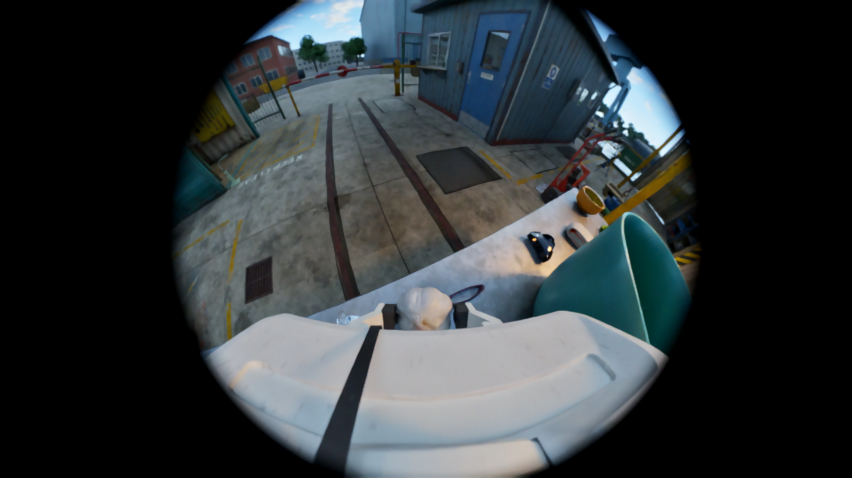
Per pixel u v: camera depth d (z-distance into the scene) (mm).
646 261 157
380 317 96
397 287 286
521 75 1356
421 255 1226
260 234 1106
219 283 742
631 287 79
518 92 1601
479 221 1471
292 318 59
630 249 182
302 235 1180
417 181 1675
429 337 62
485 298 290
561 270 212
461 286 299
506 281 313
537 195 1829
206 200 1115
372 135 2219
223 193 1308
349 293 995
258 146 2053
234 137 1845
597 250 145
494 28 1129
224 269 825
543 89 1646
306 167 1689
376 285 1058
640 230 154
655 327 110
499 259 340
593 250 154
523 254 353
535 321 68
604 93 2088
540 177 2093
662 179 578
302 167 1686
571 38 889
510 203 1665
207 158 1554
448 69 2270
